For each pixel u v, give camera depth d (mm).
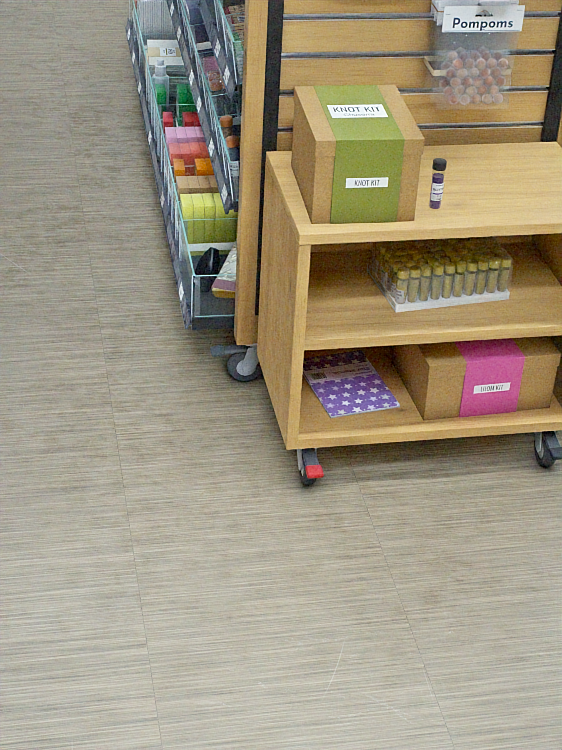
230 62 2859
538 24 2756
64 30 4832
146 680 2374
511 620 2535
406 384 2903
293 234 2553
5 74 4491
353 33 2706
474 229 2558
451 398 2804
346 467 2884
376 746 2279
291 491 2811
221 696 2352
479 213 2598
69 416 2985
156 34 4161
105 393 3061
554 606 2570
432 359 2765
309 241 2510
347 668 2419
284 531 2709
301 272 2542
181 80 4000
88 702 2328
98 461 2862
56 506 2739
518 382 2818
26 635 2448
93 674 2380
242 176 2824
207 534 2691
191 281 3138
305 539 2692
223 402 3054
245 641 2461
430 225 2550
